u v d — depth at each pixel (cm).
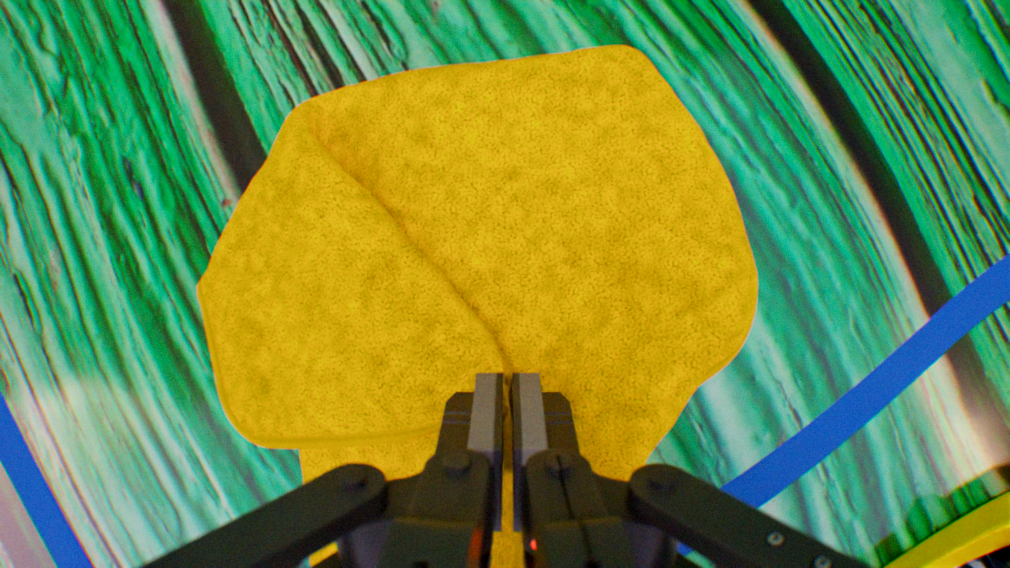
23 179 18.4
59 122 18.4
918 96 16.9
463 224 15.8
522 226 15.8
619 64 15.6
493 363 14.0
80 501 17.8
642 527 8.5
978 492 16.3
